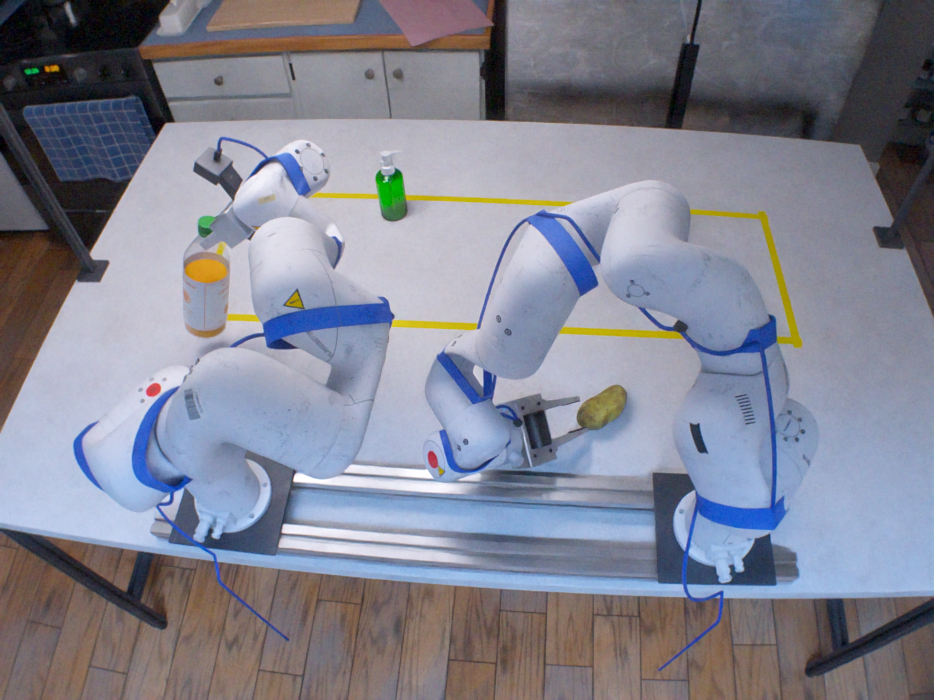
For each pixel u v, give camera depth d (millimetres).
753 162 1555
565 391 1196
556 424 1158
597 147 1595
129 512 1078
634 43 1557
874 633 1320
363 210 1487
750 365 670
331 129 1672
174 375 805
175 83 1998
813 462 1094
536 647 1726
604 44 1569
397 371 1232
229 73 1962
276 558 1030
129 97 1984
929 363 1202
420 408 1185
